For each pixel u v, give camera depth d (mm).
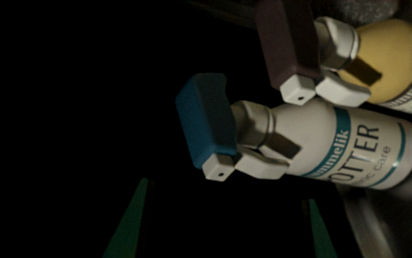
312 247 196
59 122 1916
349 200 716
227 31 2431
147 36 2294
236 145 561
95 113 2005
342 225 1964
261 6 533
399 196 691
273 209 2159
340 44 538
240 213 2066
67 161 1856
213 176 550
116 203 1865
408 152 668
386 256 689
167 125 2133
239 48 2374
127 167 1955
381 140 647
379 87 569
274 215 2137
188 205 1996
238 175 2152
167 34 2355
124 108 2077
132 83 2155
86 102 2010
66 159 1858
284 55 504
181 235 1921
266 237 2067
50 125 1894
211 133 553
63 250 1681
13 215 1679
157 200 1946
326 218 2008
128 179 1933
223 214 2027
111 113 2038
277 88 510
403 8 691
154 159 2026
